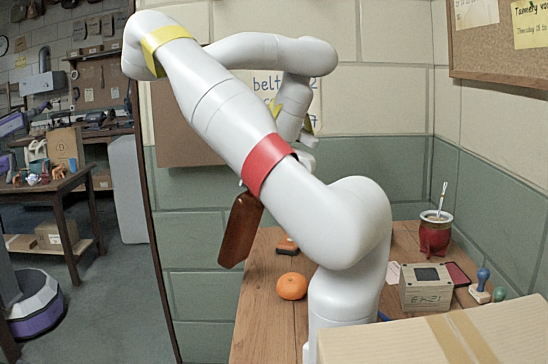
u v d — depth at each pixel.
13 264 2.730
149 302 2.332
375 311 0.472
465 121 0.969
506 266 0.767
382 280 0.472
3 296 1.682
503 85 0.744
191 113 0.496
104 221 3.713
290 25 1.121
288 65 0.688
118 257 2.941
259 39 0.649
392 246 1.065
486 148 0.860
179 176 1.257
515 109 0.706
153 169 1.252
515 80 0.661
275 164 0.440
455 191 1.072
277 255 1.050
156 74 0.573
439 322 0.370
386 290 0.851
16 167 2.453
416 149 1.235
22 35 3.886
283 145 0.445
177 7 1.097
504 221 0.783
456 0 0.879
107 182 3.988
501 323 0.350
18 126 1.993
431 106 1.192
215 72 0.499
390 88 1.178
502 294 0.662
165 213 1.295
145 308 2.264
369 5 1.099
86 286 2.484
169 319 1.409
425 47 1.136
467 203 0.988
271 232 1.200
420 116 1.203
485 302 0.747
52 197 2.269
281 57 0.673
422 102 1.189
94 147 4.353
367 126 1.214
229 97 0.476
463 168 1.007
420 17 1.107
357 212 0.407
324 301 0.458
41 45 3.947
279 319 0.771
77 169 2.604
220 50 0.638
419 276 0.774
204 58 0.517
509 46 0.669
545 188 0.614
